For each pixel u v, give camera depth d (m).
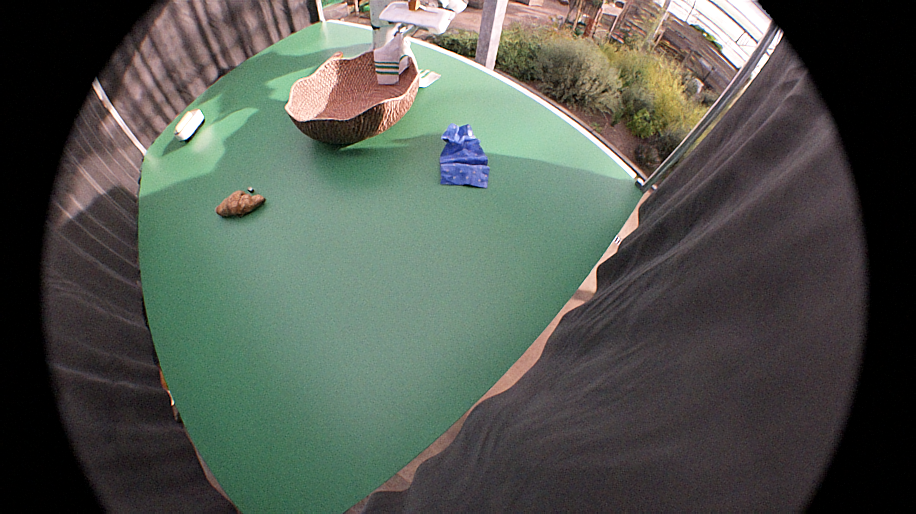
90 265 0.183
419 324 0.476
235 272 0.473
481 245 0.525
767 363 0.056
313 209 0.525
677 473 0.061
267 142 0.580
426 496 0.253
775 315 0.066
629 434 0.114
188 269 0.462
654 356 0.167
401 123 0.609
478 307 0.491
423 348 0.465
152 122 0.520
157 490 0.152
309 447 0.396
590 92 1.855
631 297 0.274
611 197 0.593
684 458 0.066
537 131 0.635
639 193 0.611
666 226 0.311
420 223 0.529
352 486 0.382
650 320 0.209
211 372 0.407
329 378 0.437
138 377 0.286
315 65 0.710
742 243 0.117
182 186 0.531
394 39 0.479
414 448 0.415
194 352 0.412
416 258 0.509
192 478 0.278
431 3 0.423
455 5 0.521
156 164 0.563
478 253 0.520
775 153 0.092
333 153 0.571
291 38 0.835
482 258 0.518
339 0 1.339
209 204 0.516
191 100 0.677
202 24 0.339
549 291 0.509
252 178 0.543
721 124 0.258
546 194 0.573
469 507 0.183
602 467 0.103
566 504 0.099
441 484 0.270
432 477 0.309
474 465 0.257
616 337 0.257
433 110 0.630
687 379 0.111
